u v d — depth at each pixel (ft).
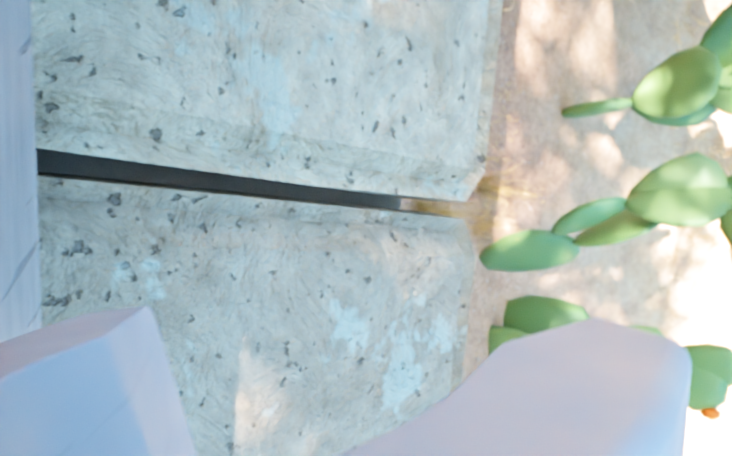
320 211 1.722
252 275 1.588
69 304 1.300
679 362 0.381
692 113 8.309
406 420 2.117
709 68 8.127
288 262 1.655
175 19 1.325
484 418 0.299
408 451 0.279
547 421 0.297
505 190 8.044
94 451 0.424
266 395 1.694
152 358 0.496
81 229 1.301
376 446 0.283
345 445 1.940
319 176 1.692
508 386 0.326
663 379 0.350
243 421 1.659
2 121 0.805
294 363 1.738
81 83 1.228
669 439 0.319
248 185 1.782
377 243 1.886
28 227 0.850
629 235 7.382
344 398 1.896
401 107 1.814
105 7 1.230
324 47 1.591
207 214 1.516
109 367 0.429
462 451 0.278
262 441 1.716
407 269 1.970
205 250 1.486
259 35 1.463
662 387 0.341
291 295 1.684
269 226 1.634
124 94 1.286
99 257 1.322
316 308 1.752
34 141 0.836
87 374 0.414
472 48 1.973
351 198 2.053
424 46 1.830
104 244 1.324
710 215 6.758
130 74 1.286
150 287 1.411
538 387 0.327
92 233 1.315
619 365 0.359
